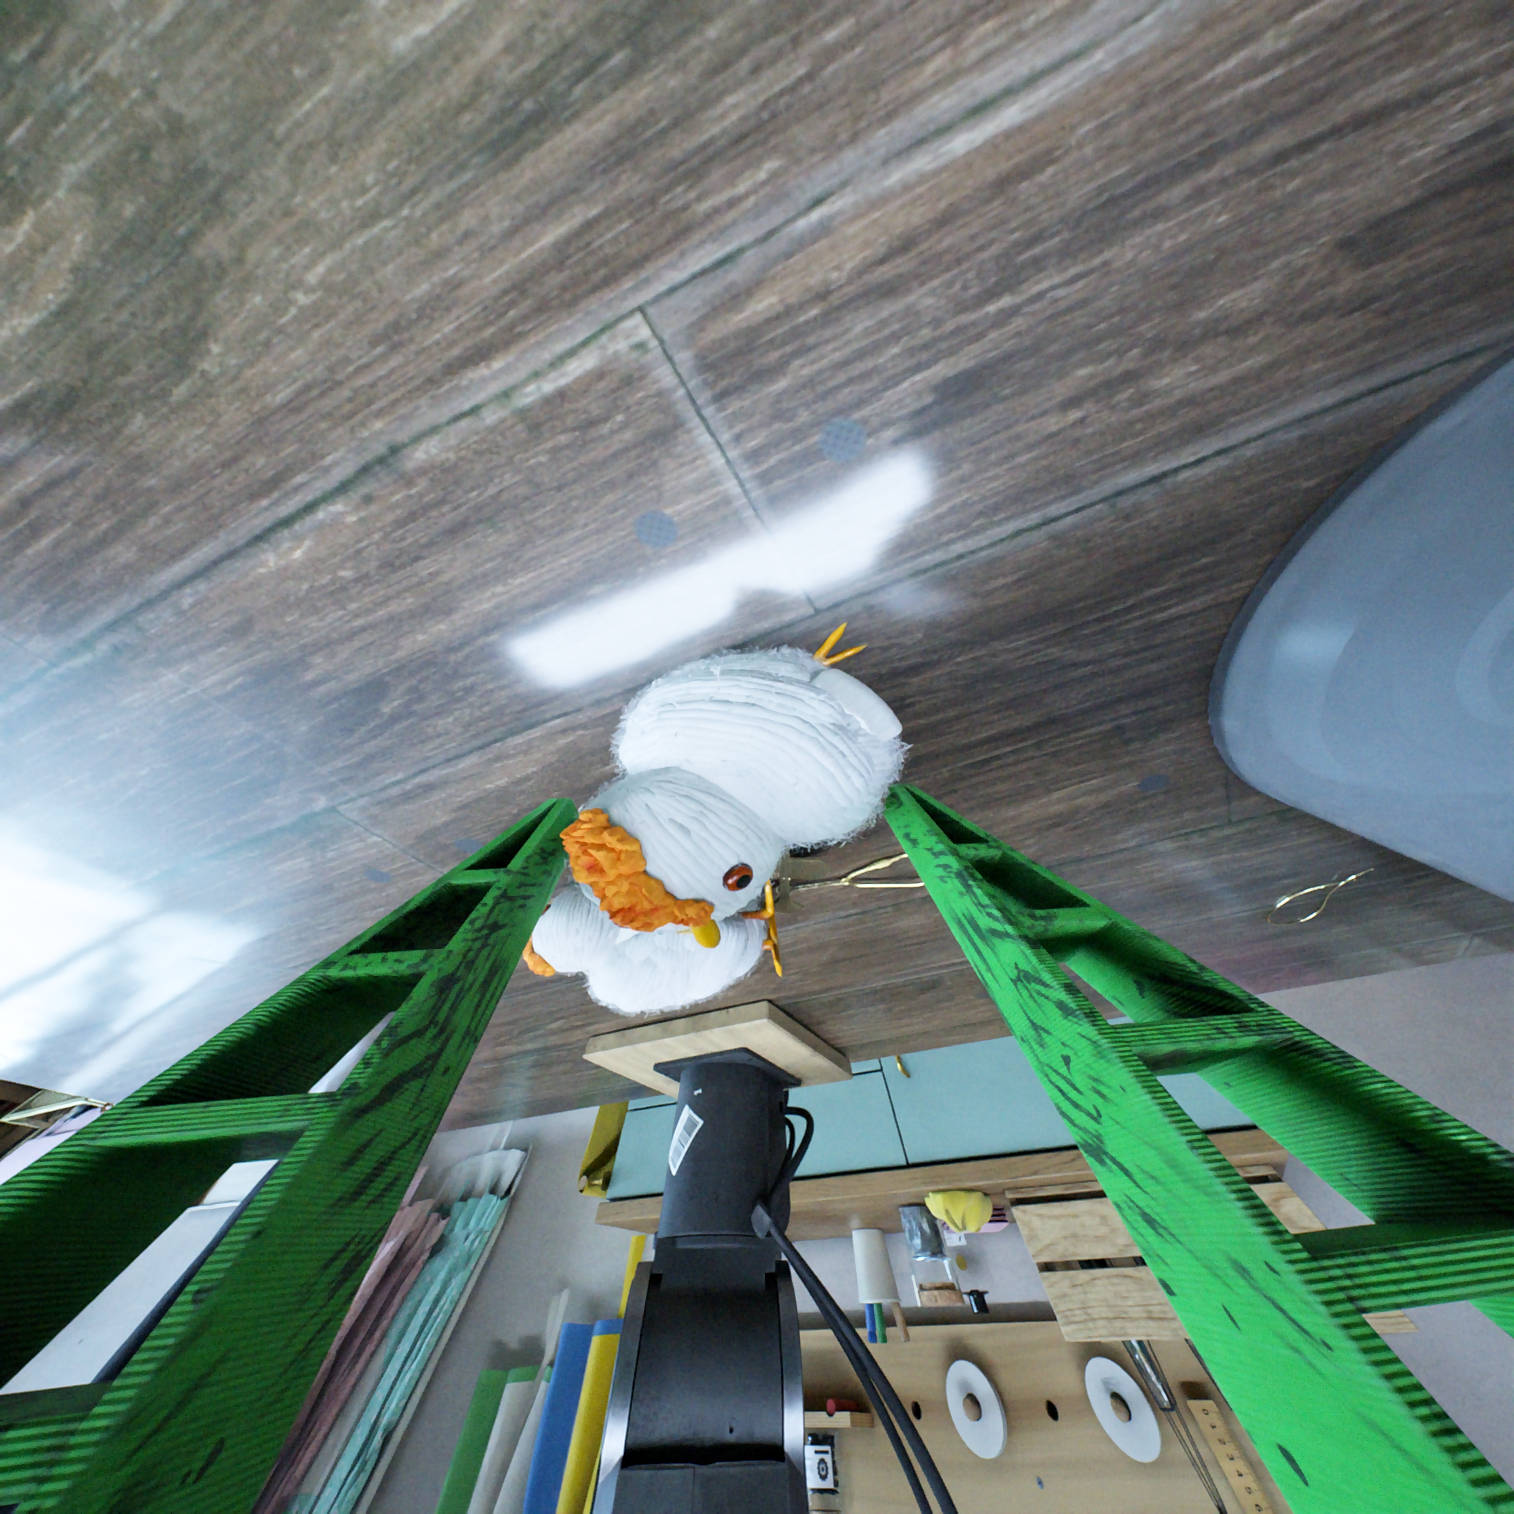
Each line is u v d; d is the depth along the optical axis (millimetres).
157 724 148
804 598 126
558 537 116
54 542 115
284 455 105
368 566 120
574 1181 1067
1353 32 73
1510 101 77
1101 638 135
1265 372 98
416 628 130
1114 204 84
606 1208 700
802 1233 770
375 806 171
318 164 80
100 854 185
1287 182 82
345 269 87
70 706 144
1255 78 76
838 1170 639
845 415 102
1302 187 83
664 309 91
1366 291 91
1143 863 197
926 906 214
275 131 77
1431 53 74
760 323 93
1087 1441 542
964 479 110
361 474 107
